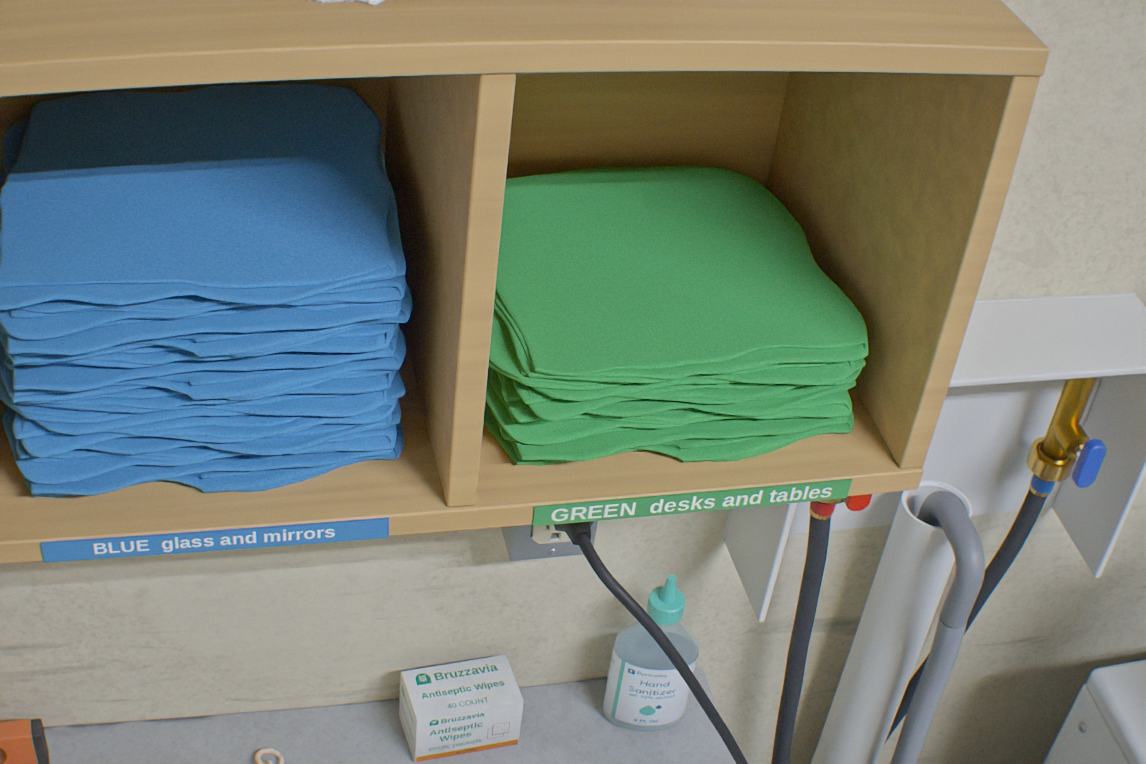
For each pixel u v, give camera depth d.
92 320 0.688
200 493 0.762
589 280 0.833
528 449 0.791
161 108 0.814
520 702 1.182
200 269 0.703
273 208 0.747
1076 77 1.000
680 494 0.801
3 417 0.757
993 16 0.695
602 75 0.916
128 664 1.150
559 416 0.777
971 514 1.166
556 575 1.191
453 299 0.716
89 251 0.705
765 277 0.853
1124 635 1.436
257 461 0.763
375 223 0.746
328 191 0.764
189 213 0.737
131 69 0.583
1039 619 1.381
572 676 1.273
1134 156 1.055
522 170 0.946
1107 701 1.193
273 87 0.843
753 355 0.798
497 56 0.618
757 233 0.888
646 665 1.246
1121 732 1.172
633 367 0.779
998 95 0.698
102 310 0.692
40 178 0.751
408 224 0.839
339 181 0.772
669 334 0.803
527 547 1.094
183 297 0.701
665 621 1.164
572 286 0.827
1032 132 1.022
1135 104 1.025
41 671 1.135
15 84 0.574
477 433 0.747
